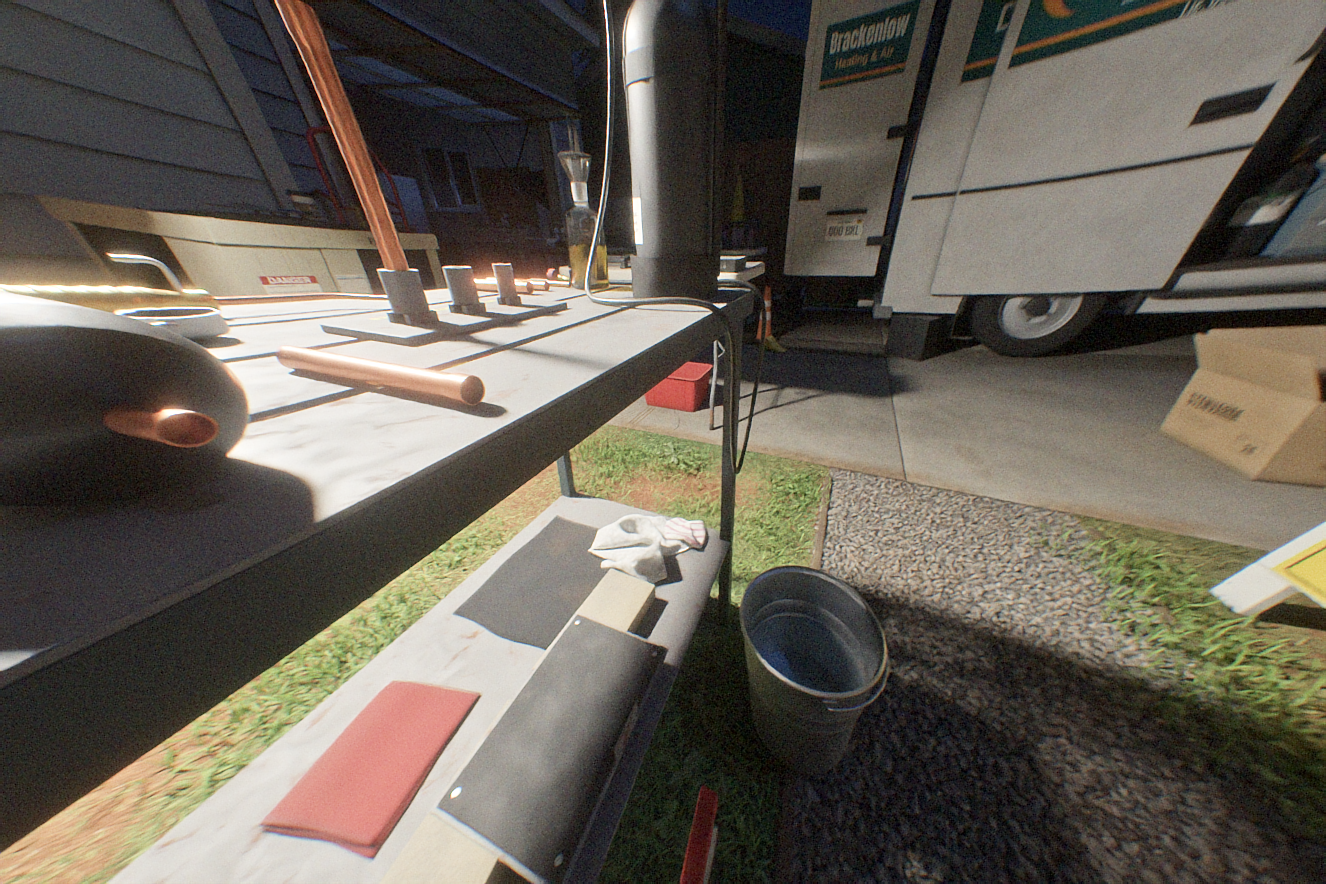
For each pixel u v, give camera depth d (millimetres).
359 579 174
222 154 2276
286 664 1033
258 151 2353
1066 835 775
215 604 141
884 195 3244
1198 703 981
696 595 827
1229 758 904
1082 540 1409
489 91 4618
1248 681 1035
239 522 160
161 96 2139
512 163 6671
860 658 828
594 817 505
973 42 2687
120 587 137
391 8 3901
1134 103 2519
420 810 553
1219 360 1853
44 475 155
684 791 786
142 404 157
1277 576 1147
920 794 798
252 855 544
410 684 679
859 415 2296
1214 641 1117
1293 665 1083
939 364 3107
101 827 846
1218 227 2821
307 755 621
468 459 212
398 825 544
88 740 129
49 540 157
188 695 141
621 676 644
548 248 4473
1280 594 1140
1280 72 2383
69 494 161
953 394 2557
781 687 706
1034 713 926
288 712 947
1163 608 1180
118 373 159
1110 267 2760
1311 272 2622
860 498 1603
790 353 3470
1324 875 793
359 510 169
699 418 2284
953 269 3018
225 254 1492
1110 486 1675
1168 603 1206
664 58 526
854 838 742
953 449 1936
